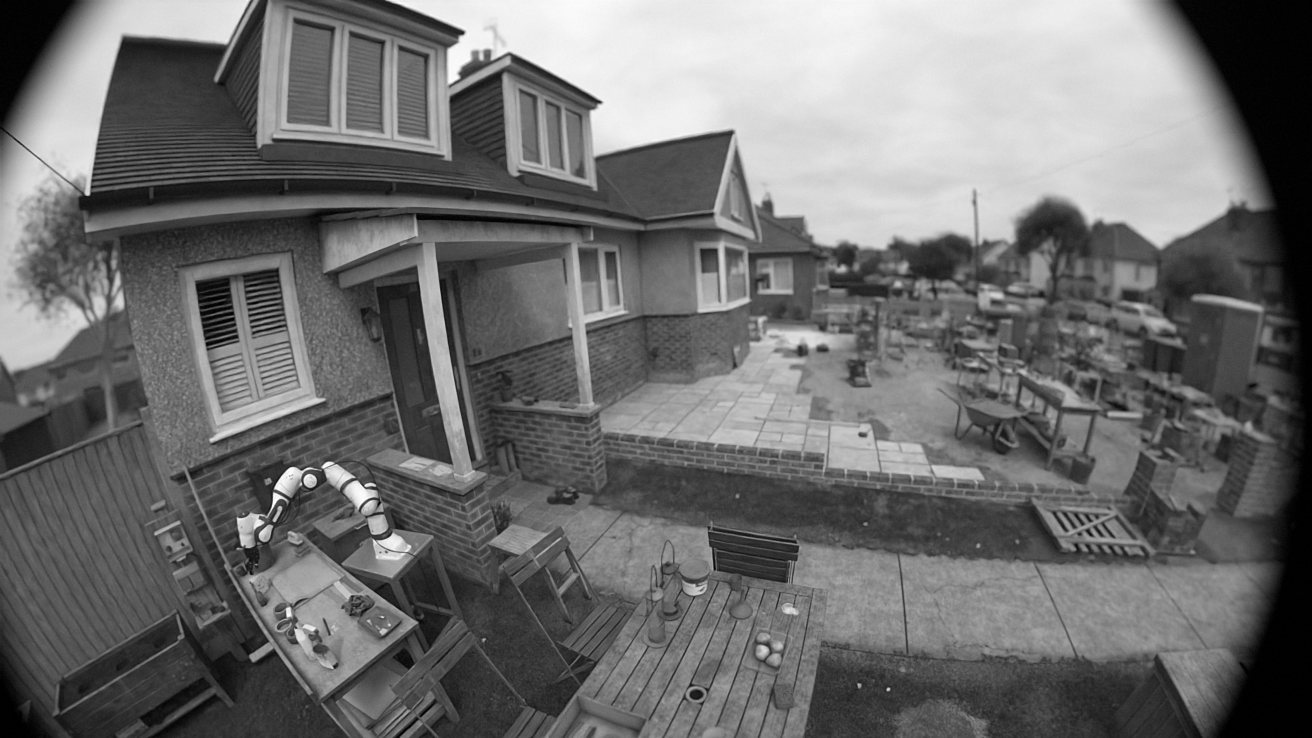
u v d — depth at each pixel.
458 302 4.025
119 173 1.178
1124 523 2.019
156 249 1.500
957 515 2.935
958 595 2.148
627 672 1.373
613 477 4.445
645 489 4.154
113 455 1.369
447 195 3.269
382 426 3.312
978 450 4.027
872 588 2.443
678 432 5.547
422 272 2.261
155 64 2.010
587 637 1.858
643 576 2.942
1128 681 0.985
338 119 2.735
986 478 3.346
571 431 4.070
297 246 2.432
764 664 1.328
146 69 1.867
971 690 1.464
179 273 1.699
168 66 2.136
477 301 4.198
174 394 1.731
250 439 2.245
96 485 1.253
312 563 1.897
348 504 2.925
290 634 1.357
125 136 1.313
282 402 2.491
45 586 0.848
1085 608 1.584
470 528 2.682
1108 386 4.225
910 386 6.697
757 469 4.098
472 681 2.037
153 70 1.924
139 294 1.449
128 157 1.271
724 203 7.445
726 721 1.120
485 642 2.354
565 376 5.771
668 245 7.177
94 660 0.949
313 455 2.728
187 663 1.330
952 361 7.441
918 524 2.972
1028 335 9.331
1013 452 3.806
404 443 3.615
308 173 2.331
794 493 3.722
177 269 1.656
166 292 1.614
